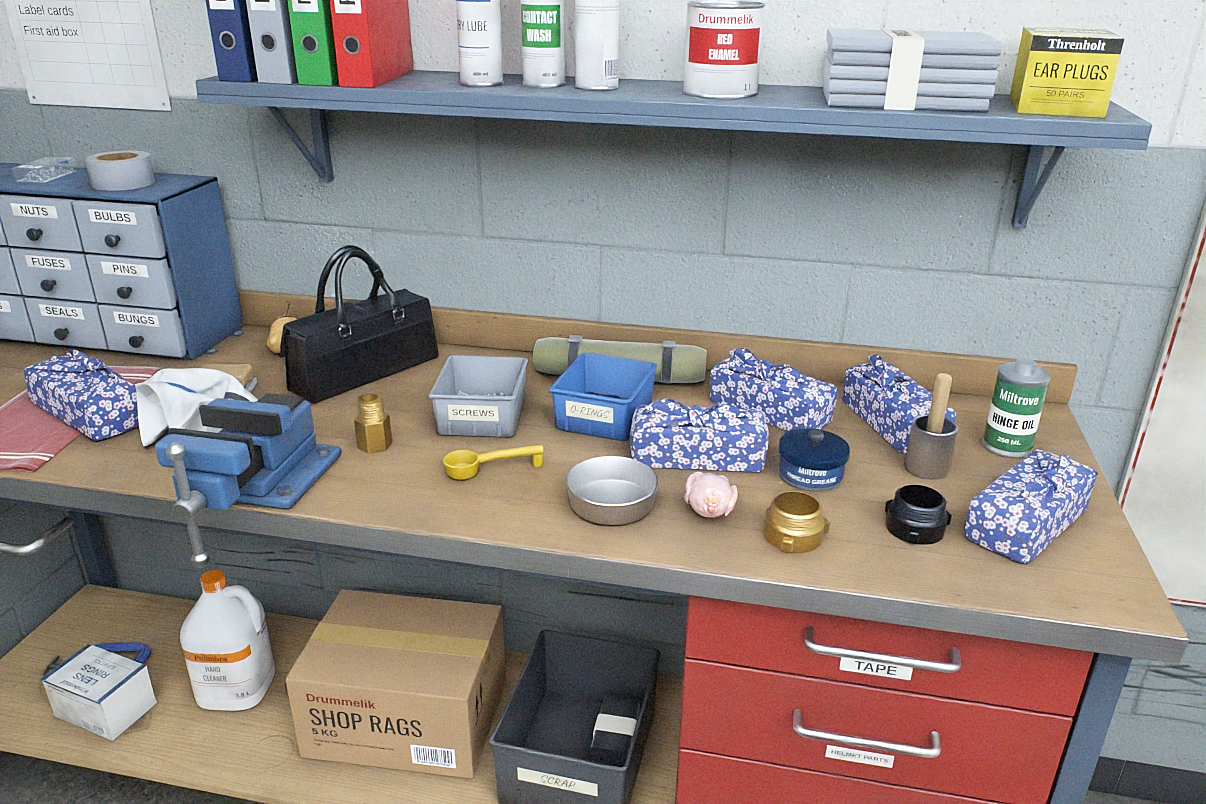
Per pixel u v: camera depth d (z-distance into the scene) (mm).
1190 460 1581
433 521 1247
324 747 1740
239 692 1842
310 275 1806
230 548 2173
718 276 1635
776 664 1238
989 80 1236
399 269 1760
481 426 1446
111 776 1963
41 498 1345
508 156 1619
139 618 2114
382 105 1396
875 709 1236
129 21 1648
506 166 1628
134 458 1386
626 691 1869
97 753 1767
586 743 1798
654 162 1571
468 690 1653
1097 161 1429
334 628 1795
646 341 1694
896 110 1264
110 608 2144
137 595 2187
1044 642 1100
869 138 1483
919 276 1563
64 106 1756
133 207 1568
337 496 1299
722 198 1575
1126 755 1903
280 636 2066
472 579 2061
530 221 1663
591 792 1595
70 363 1487
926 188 1498
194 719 1846
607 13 1345
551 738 1808
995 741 1218
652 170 1577
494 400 1421
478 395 1421
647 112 1320
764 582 1146
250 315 1848
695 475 1278
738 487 1333
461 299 1761
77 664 1837
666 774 1738
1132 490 1626
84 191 1610
